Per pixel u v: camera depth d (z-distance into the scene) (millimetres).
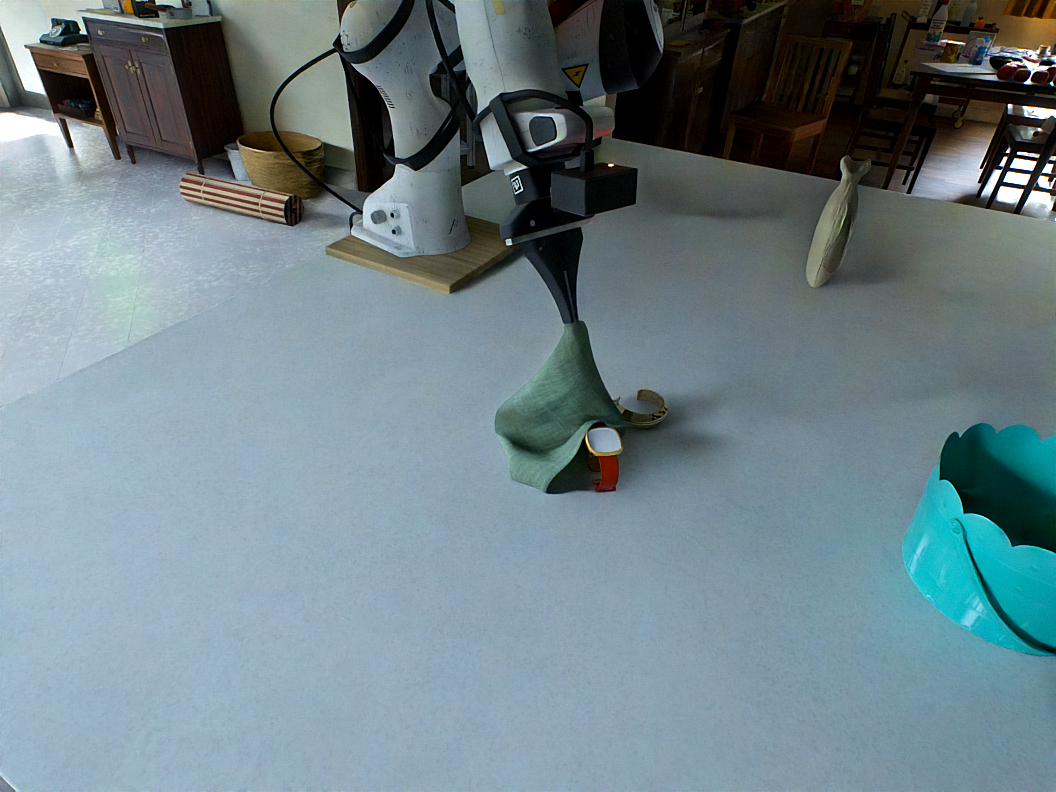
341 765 486
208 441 768
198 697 523
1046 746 517
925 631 597
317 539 657
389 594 608
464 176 4274
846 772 495
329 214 3671
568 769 489
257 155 3634
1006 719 533
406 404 839
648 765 494
